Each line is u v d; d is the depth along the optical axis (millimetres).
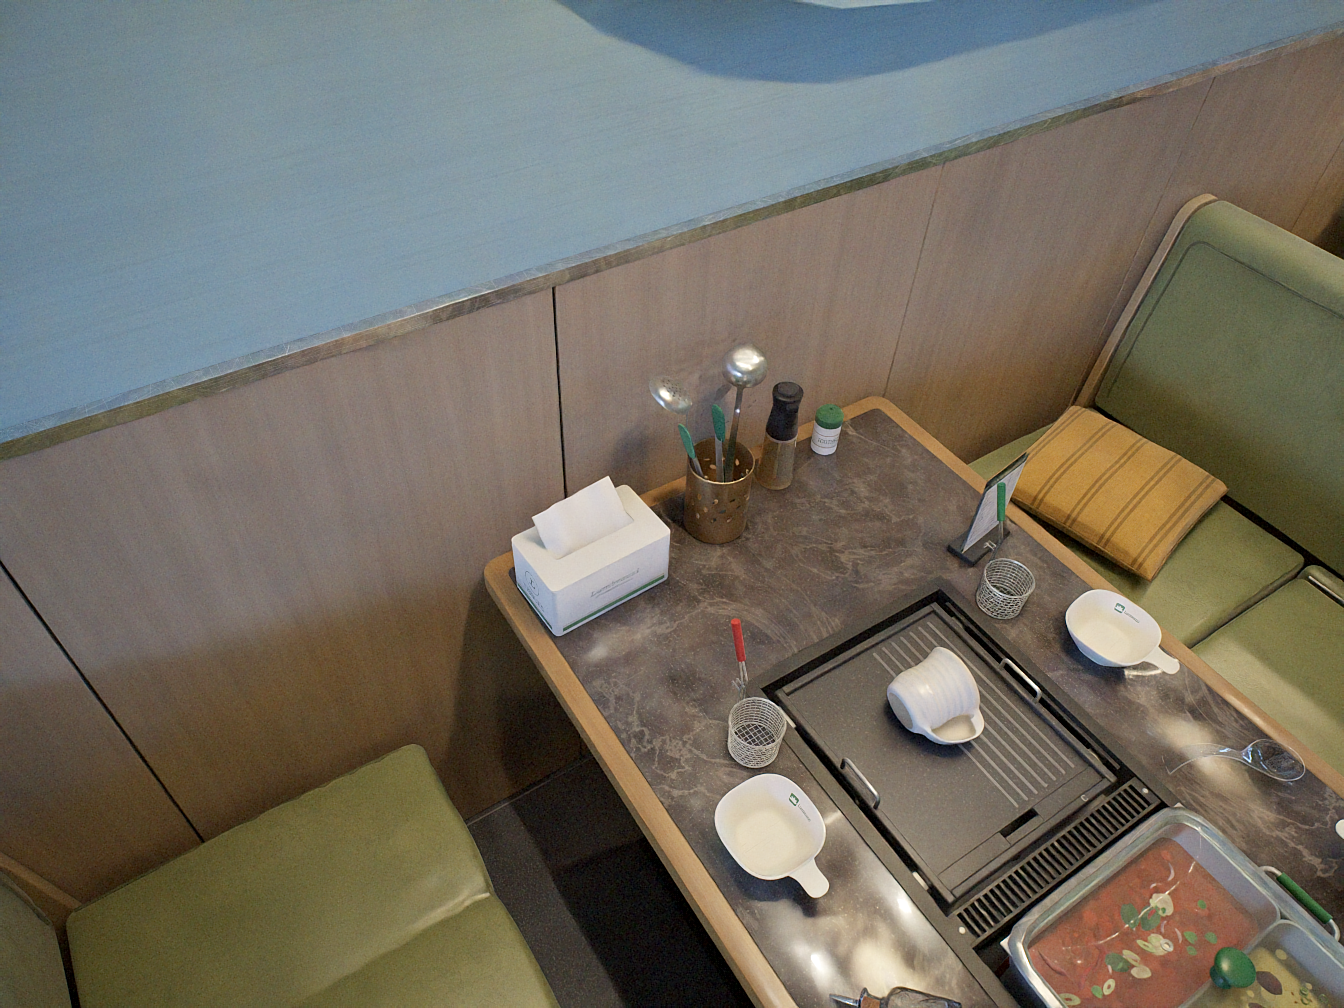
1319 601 1840
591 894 1829
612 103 1086
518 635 1358
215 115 867
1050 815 1187
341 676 1429
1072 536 1887
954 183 1488
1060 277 1855
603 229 1193
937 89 1363
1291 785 1209
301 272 1008
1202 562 1888
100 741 1245
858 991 1024
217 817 1479
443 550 1376
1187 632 1767
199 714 1314
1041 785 1215
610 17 1018
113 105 818
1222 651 1739
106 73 801
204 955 1326
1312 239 2439
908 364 1751
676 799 1171
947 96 1384
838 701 1292
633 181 1171
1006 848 1155
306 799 1489
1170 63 1638
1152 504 1847
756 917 1075
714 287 1340
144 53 806
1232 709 1285
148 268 920
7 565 1014
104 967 1316
